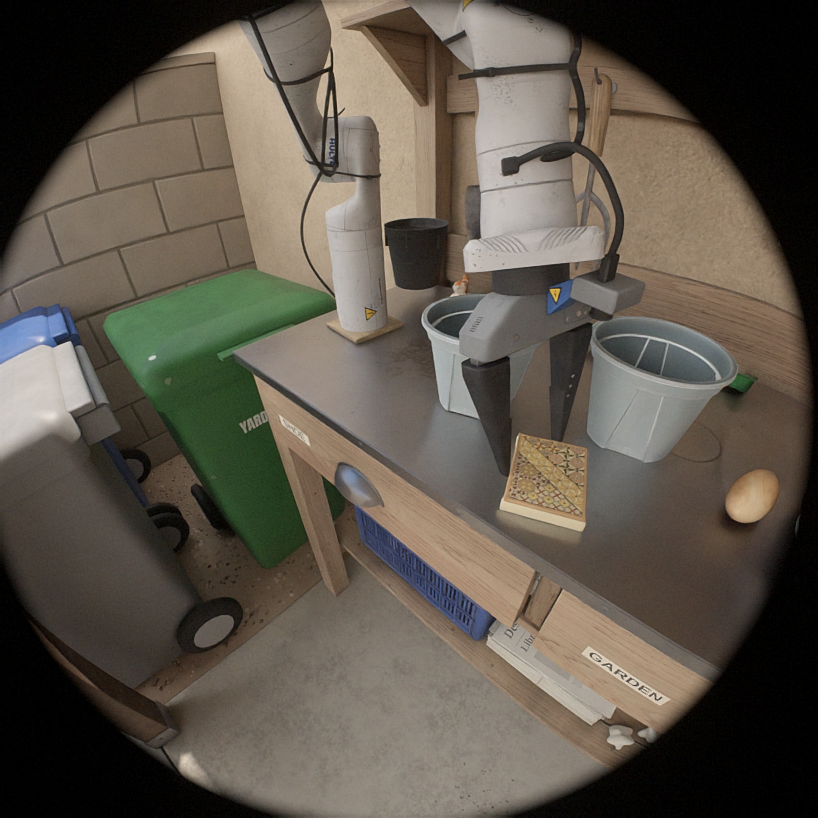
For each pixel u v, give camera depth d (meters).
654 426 0.346
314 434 0.563
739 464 0.368
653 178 0.525
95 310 1.256
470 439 0.430
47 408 0.546
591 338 0.368
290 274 1.475
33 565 0.578
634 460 0.387
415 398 0.503
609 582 0.282
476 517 0.346
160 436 1.641
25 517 0.542
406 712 0.887
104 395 0.641
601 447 0.406
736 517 0.294
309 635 1.062
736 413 0.438
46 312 1.041
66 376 0.665
